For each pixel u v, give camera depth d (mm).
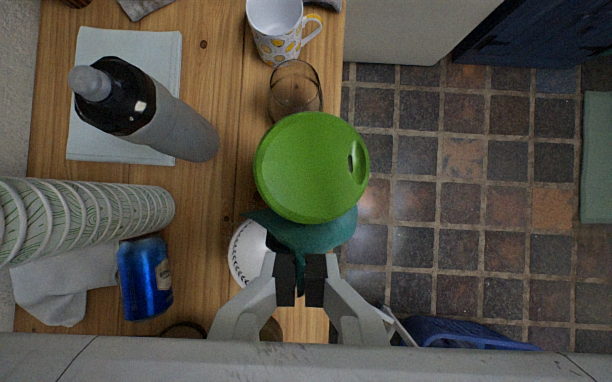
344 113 1256
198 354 56
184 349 57
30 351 57
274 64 378
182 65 391
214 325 70
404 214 1243
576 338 1226
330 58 392
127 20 393
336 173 157
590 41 1039
